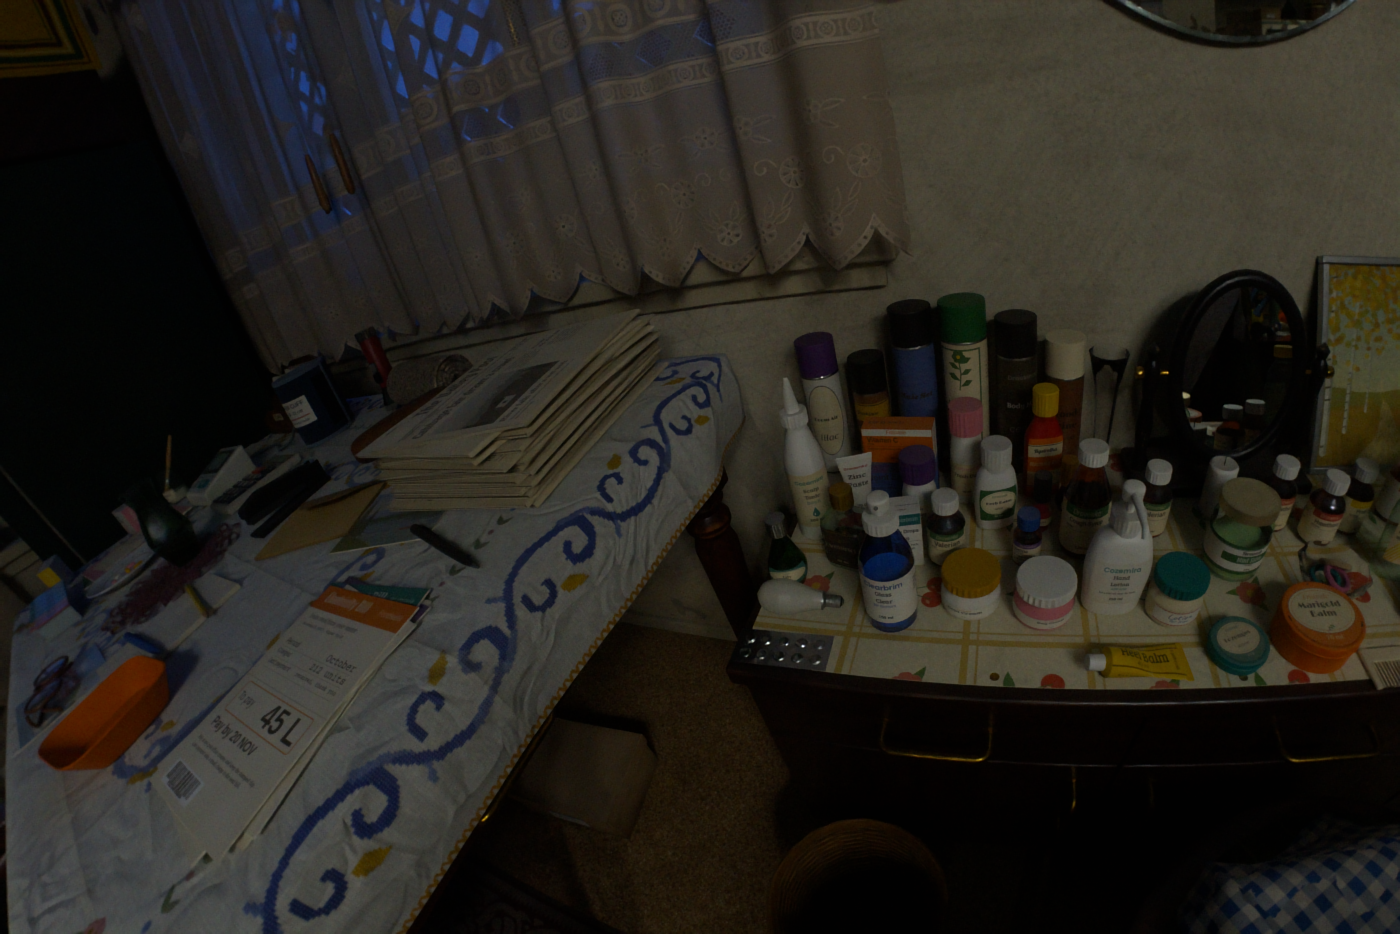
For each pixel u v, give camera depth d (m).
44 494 0.592
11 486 0.541
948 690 0.454
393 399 0.789
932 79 0.537
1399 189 0.407
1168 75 0.451
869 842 0.640
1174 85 0.455
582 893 0.758
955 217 0.621
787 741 0.606
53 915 0.133
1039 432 0.599
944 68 0.526
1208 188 0.501
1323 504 0.460
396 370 0.778
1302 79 0.396
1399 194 0.409
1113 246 0.578
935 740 0.516
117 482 0.728
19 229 0.529
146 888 0.154
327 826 0.197
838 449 0.762
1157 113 0.478
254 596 0.397
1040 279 0.630
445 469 0.427
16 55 0.471
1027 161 0.558
